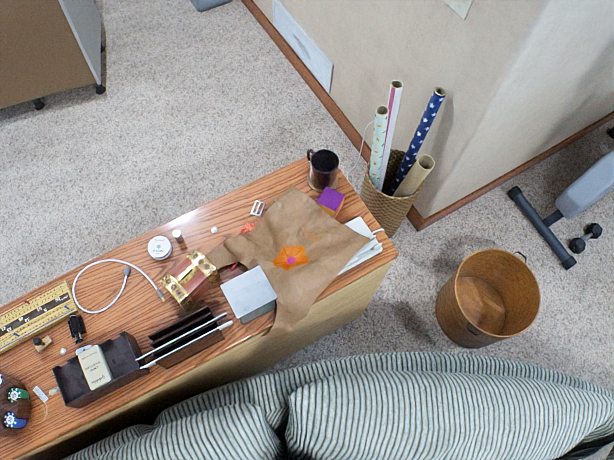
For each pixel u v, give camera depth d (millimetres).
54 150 2226
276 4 2299
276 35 2498
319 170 1353
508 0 1041
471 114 1393
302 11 2098
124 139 2262
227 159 2224
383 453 908
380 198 1710
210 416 937
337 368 1152
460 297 1956
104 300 1174
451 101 1452
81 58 2066
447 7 1250
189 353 1085
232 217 1290
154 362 1047
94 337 1130
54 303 1144
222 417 921
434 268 2015
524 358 1848
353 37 1807
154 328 1148
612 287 1996
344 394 914
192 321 1148
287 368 1176
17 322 1116
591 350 1865
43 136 2263
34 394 1057
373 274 1299
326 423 890
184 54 2527
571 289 1988
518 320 1779
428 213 1969
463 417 904
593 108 2027
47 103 2361
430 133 1651
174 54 2526
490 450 898
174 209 2100
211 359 1145
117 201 2109
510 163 2014
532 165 2246
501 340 1705
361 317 1911
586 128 2272
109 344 1063
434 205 1904
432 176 1777
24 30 1810
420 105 1623
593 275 2020
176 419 1086
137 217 2076
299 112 2362
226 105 2369
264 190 1331
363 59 1824
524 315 1739
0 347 1084
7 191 2116
